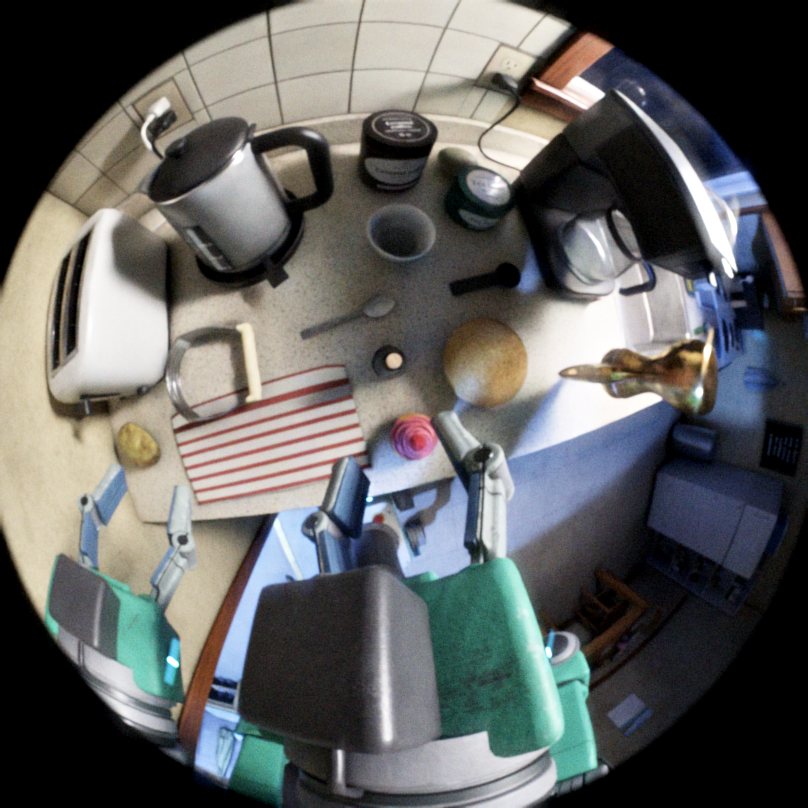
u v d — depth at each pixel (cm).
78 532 15.3
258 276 32.0
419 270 38.0
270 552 128.6
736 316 76.1
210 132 10.9
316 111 23.1
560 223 36.8
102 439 27.6
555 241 36.9
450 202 34.6
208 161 12.0
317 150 17.6
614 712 50.8
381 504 93.9
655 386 24.0
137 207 22.9
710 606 74.9
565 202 33.5
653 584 165.8
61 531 11.2
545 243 36.7
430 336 39.3
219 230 20.4
